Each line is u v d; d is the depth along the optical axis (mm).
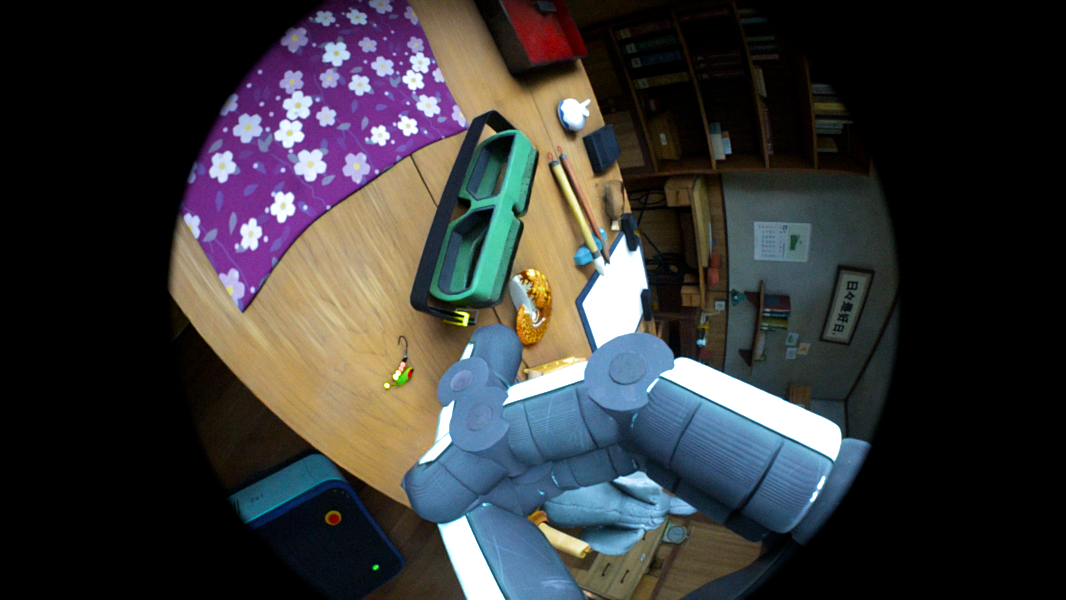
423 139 280
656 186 1894
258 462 585
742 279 1964
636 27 1046
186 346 445
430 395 310
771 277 1807
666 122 1360
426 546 1077
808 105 861
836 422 1841
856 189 1070
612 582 1469
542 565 58
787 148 1221
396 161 260
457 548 64
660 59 1115
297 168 185
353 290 240
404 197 274
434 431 314
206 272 134
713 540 1698
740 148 1403
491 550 61
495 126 313
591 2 753
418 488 71
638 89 1346
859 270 1286
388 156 252
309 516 505
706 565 1554
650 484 385
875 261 1197
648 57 1137
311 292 208
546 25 421
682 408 58
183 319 333
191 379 450
